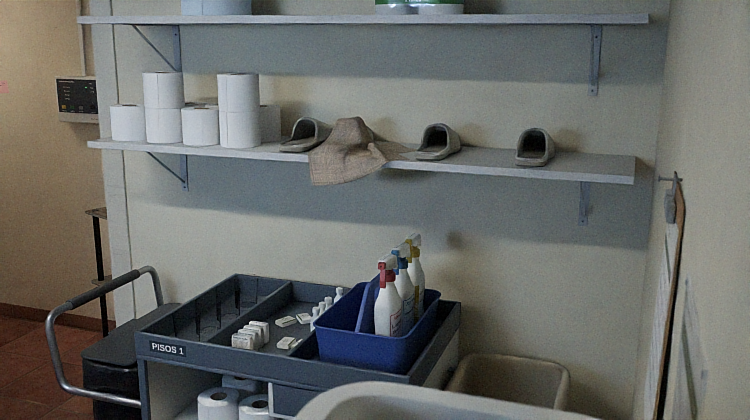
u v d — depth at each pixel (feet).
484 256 6.914
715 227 1.642
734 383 1.201
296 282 7.463
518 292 6.878
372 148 6.212
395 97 6.867
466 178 6.807
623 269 6.503
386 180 7.081
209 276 8.034
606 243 6.503
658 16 5.962
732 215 1.393
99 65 7.871
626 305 6.564
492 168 5.698
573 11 6.173
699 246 1.958
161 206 8.046
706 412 1.519
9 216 15.217
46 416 11.737
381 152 6.056
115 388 6.540
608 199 6.414
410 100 6.824
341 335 5.828
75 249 14.809
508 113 6.544
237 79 6.420
